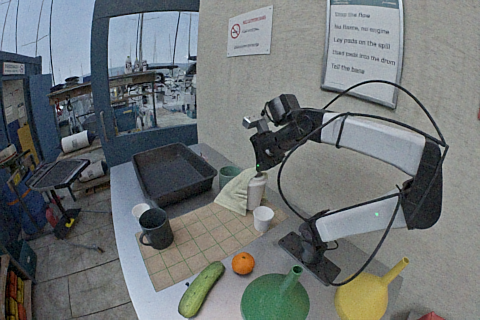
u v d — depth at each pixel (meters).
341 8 0.314
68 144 1.395
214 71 0.901
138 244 0.422
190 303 0.274
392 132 0.194
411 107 0.283
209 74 0.950
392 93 0.310
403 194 0.181
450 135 0.209
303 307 0.269
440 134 0.120
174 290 0.326
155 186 0.674
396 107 0.317
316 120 0.295
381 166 0.391
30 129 1.482
